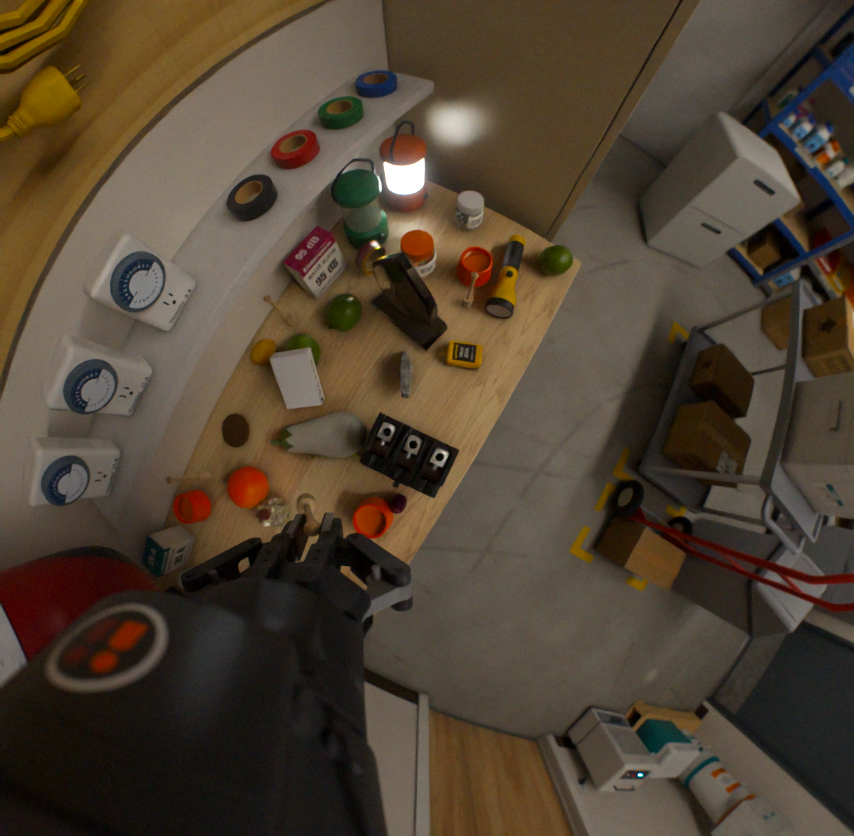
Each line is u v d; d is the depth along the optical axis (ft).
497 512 4.683
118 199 0.574
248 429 1.731
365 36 0.813
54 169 0.303
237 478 1.521
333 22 0.644
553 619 4.604
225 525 1.730
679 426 4.085
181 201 0.812
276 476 1.750
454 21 0.714
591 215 4.960
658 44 0.454
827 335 1.771
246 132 0.831
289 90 0.818
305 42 0.657
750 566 2.865
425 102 1.284
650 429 4.774
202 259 0.940
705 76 2.457
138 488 0.932
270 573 0.429
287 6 0.442
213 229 0.946
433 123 1.428
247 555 0.523
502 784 3.103
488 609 4.606
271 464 1.753
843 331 1.546
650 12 0.356
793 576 1.447
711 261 4.982
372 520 1.591
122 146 0.440
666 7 0.310
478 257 1.664
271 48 0.586
